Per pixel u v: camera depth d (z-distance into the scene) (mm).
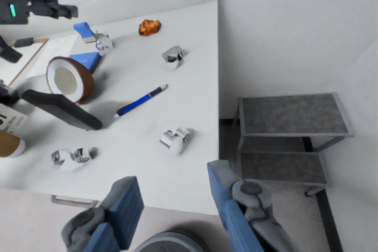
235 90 866
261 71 729
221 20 544
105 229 54
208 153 255
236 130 1207
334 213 768
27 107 429
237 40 604
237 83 815
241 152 877
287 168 790
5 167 342
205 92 315
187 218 1004
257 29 559
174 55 389
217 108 292
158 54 408
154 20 495
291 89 817
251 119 710
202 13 452
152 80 367
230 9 511
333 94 683
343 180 709
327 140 813
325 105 666
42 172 313
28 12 273
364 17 494
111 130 324
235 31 573
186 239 756
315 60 649
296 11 498
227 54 664
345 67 665
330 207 794
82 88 344
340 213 729
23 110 426
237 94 896
